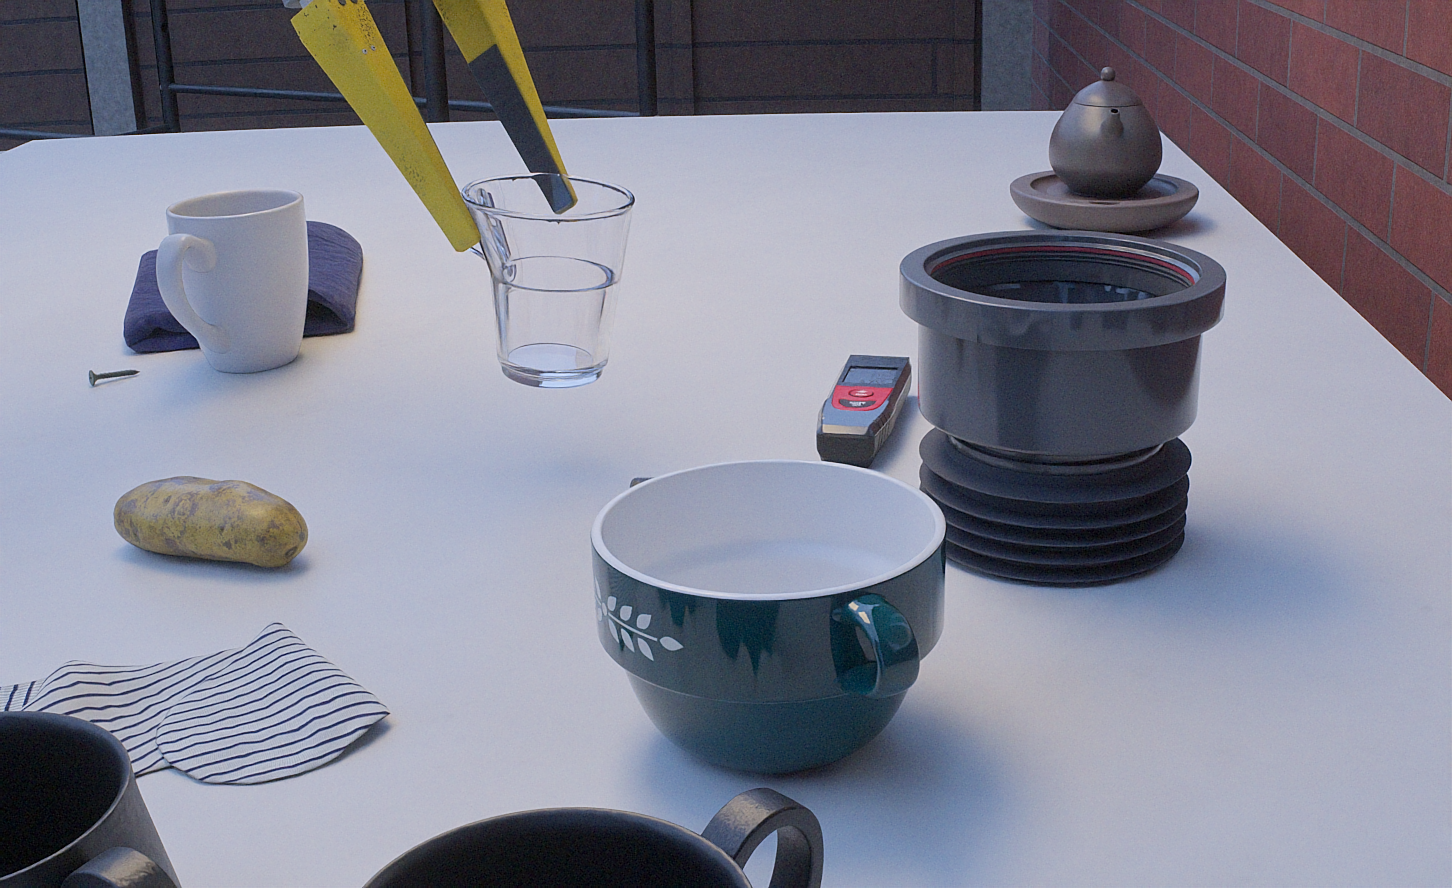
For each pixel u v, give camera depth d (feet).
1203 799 1.755
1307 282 3.718
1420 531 2.396
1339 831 1.685
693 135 5.708
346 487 2.687
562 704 1.997
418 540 2.475
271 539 2.334
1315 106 4.839
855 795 1.790
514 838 1.341
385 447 2.859
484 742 1.916
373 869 1.678
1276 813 1.723
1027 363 2.147
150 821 1.447
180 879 1.662
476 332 3.507
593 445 2.839
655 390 3.108
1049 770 1.824
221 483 2.396
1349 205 4.529
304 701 1.958
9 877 1.260
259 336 3.242
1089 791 1.780
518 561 2.395
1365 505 2.495
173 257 3.050
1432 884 1.588
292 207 3.209
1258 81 5.517
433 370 3.266
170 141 6.047
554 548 2.435
